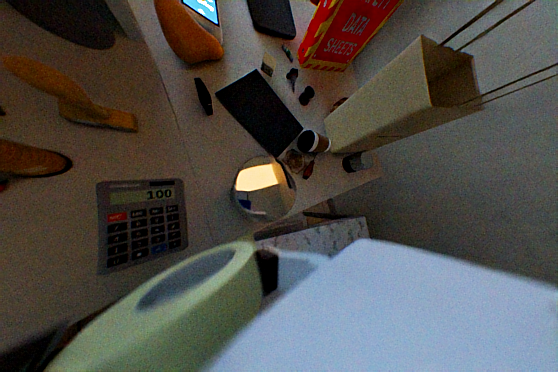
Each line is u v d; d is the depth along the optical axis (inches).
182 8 9.47
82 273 7.67
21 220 7.37
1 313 7.03
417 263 2.06
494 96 23.76
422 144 29.38
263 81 14.15
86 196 8.04
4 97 7.89
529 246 25.30
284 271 2.67
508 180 24.47
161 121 9.97
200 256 2.87
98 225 7.63
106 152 8.60
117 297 7.97
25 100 8.05
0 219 7.24
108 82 9.27
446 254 31.60
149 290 2.03
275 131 13.83
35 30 8.71
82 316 7.57
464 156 26.29
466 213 27.88
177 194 9.05
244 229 11.27
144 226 8.24
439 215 30.34
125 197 8.03
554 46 21.46
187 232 9.36
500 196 25.24
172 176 9.68
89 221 7.94
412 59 10.70
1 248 7.16
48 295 7.34
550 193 23.11
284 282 2.63
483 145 24.95
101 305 7.77
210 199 10.49
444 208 29.54
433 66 13.94
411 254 2.43
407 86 10.90
